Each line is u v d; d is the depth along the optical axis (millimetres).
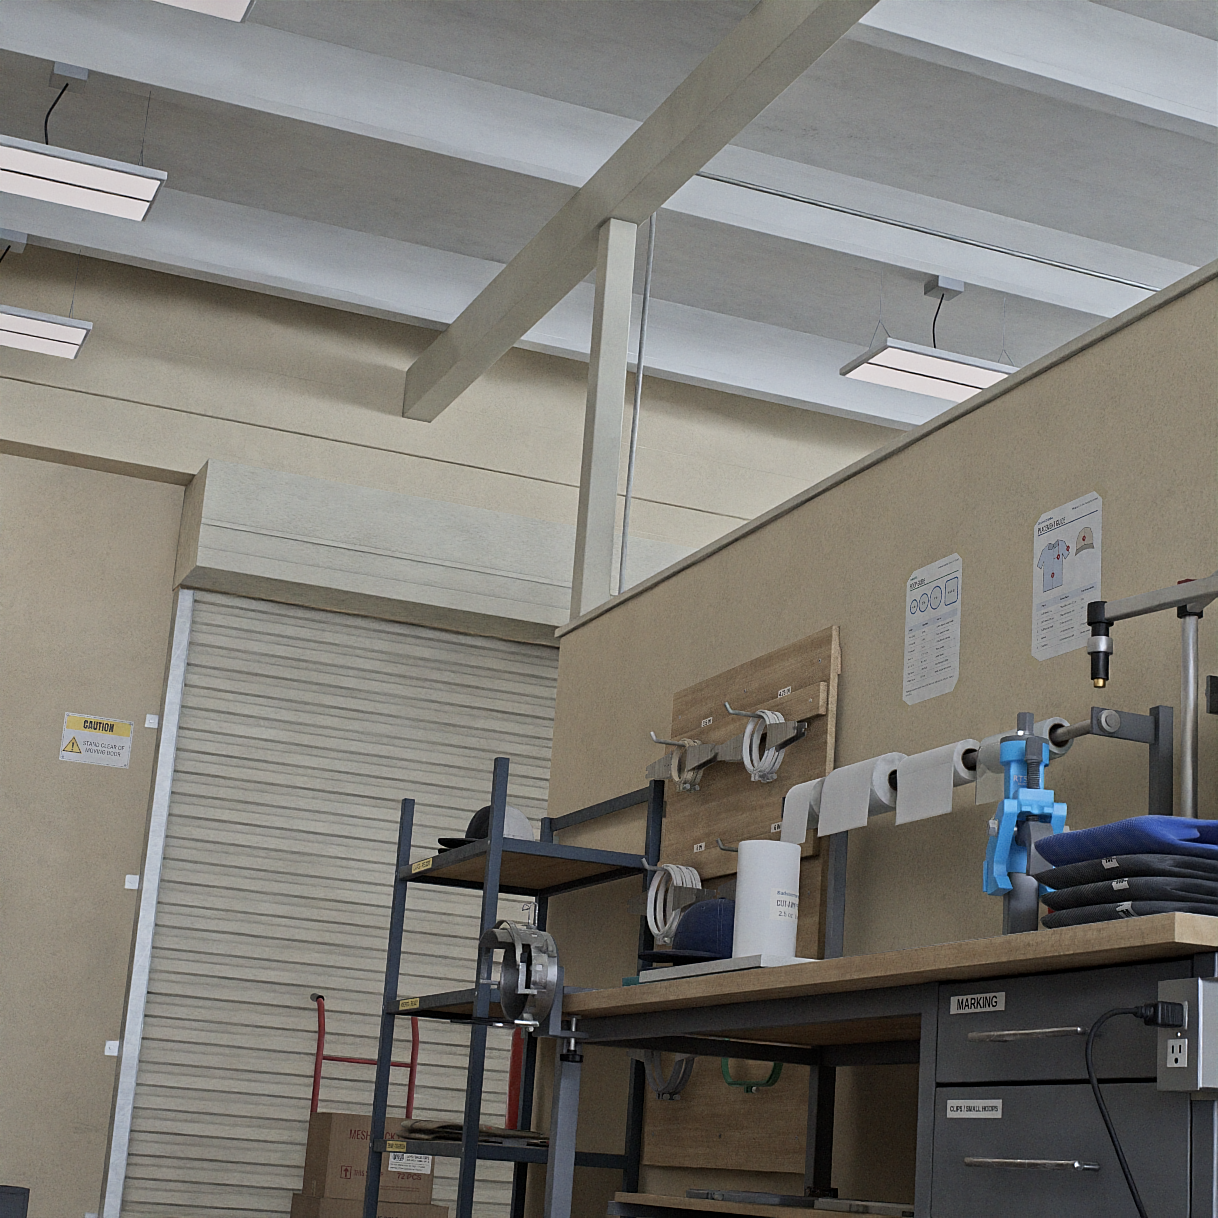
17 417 7923
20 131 7414
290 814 8132
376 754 8298
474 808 8400
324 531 8005
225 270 7756
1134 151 6984
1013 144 7001
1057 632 3873
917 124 6918
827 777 4180
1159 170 7099
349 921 8120
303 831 8131
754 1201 3686
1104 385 3860
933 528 4362
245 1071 7866
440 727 8430
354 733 8293
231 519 7879
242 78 6536
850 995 3084
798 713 4677
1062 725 3544
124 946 7848
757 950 3403
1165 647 3563
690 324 8480
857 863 4434
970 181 7279
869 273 8069
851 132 7004
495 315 7512
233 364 8308
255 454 8261
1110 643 3266
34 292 8070
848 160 7196
